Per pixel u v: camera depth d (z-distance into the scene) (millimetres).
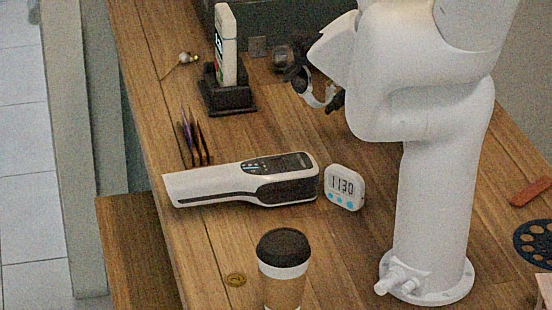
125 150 2521
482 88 1206
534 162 1625
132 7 2079
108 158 2552
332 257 1422
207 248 1435
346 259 1419
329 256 1424
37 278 2807
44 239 2952
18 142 3380
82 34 2362
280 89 1806
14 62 3844
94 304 2724
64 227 2625
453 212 1280
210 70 1789
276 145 1656
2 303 2718
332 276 1388
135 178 2318
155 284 1676
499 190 1559
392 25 1100
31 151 3336
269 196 1493
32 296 2744
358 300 1348
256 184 1478
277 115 1733
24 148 3350
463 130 1215
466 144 1226
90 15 2343
